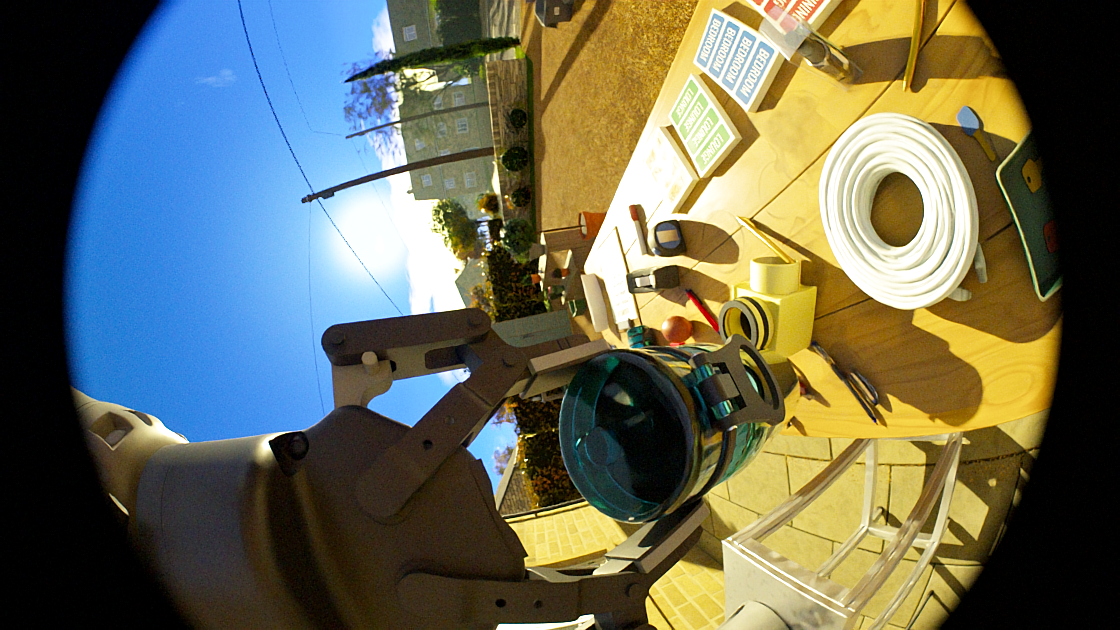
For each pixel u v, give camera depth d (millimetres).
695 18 317
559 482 7415
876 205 179
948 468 183
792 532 953
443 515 60
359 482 51
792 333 285
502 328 5917
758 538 441
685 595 1371
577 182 3719
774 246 321
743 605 338
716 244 465
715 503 1719
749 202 368
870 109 146
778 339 280
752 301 295
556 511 3688
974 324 79
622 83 1949
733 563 417
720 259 463
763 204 342
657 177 571
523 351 107
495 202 21321
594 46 2173
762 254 366
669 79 449
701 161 426
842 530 647
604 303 1151
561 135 3979
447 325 97
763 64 240
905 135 101
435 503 61
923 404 134
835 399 260
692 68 380
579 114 3047
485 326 102
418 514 57
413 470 59
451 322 98
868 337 212
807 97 215
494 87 5506
